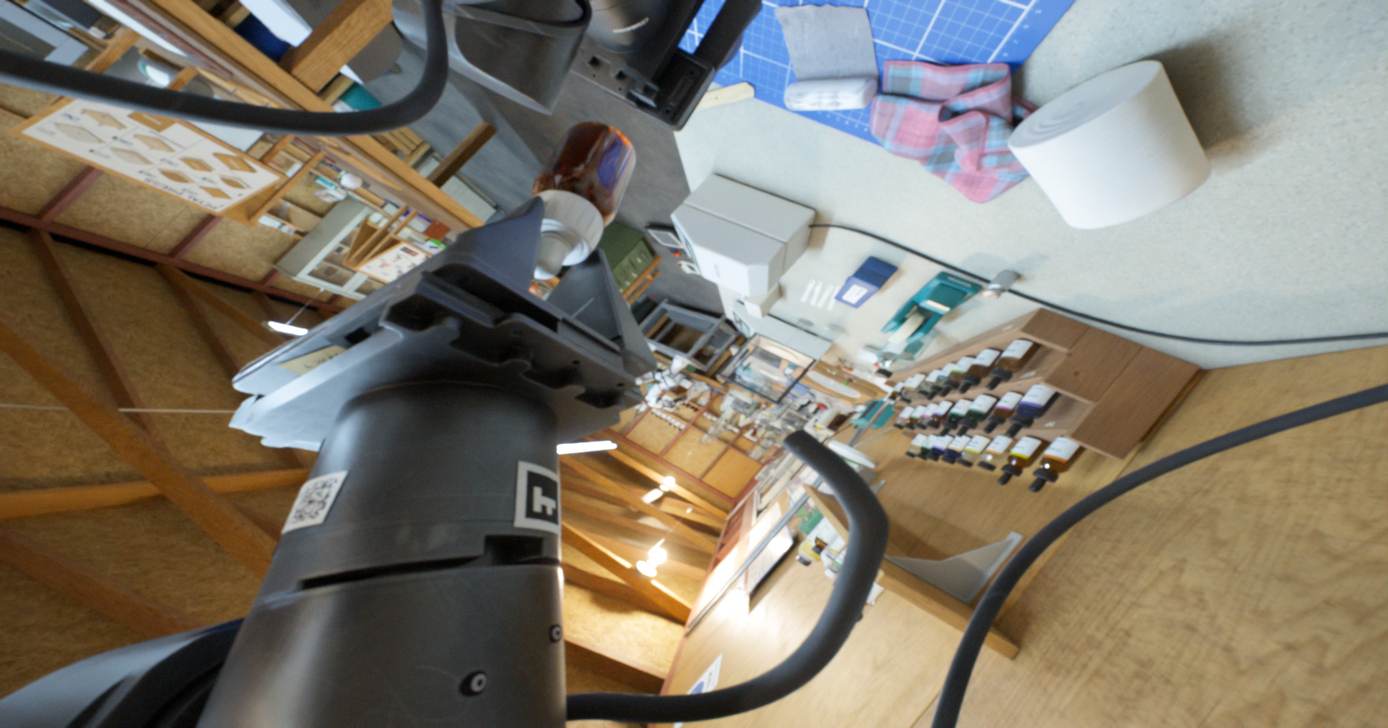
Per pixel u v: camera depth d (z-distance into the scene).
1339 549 0.279
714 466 5.306
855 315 0.853
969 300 0.590
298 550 0.076
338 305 4.572
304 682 0.061
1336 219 0.277
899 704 0.498
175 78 1.302
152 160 1.307
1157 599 0.349
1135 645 0.337
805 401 2.526
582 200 0.166
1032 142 0.268
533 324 0.100
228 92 1.450
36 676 1.046
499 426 0.103
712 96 0.449
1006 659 0.424
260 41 2.599
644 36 0.245
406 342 0.090
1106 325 0.495
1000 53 0.279
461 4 0.155
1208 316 0.407
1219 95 0.246
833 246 0.632
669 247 2.968
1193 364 0.483
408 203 2.013
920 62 0.308
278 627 0.067
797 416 3.408
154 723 0.079
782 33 0.342
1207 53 0.232
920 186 0.430
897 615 0.632
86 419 1.415
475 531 0.083
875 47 0.316
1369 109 0.222
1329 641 0.252
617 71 0.262
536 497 0.098
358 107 3.128
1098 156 0.255
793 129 0.441
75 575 1.329
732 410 4.416
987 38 0.274
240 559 1.205
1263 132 0.252
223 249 3.493
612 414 0.137
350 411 0.100
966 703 0.425
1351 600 0.257
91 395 1.449
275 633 0.066
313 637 0.065
